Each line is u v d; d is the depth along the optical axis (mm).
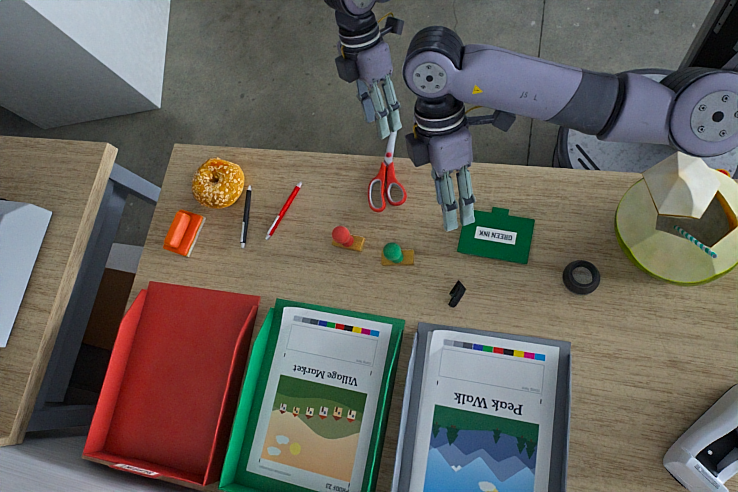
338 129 2094
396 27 844
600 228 888
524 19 2041
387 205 993
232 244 1047
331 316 950
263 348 954
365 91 908
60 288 1095
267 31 2331
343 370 915
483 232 916
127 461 931
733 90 543
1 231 1031
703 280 727
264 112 2205
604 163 1542
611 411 804
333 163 1047
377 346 914
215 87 2307
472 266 920
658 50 1876
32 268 1106
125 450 968
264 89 2240
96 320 1518
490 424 833
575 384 827
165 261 1073
